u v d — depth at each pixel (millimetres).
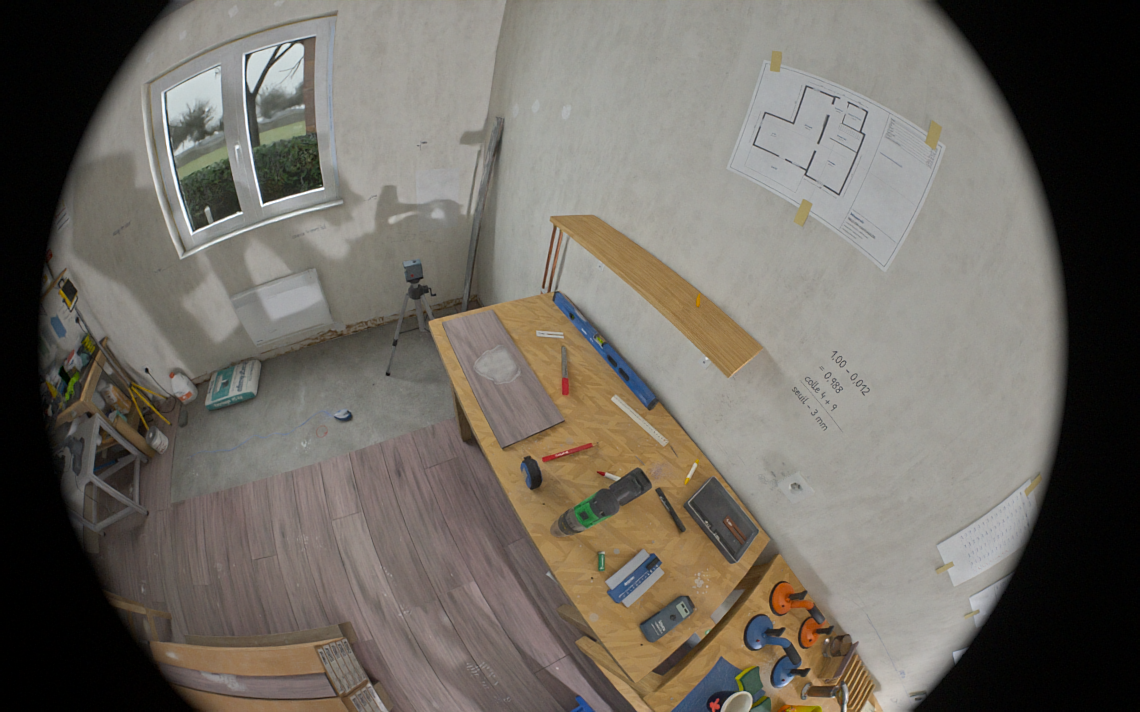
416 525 1188
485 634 882
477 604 982
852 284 377
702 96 495
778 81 333
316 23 536
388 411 1605
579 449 761
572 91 832
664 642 418
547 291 1338
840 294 405
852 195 320
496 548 1198
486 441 736
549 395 878
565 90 856
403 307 1505
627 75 630
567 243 1156
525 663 803
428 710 520
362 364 1793
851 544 388
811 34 206
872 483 362
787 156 403
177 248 713
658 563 552
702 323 600
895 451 316
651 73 569
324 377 1643
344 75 822
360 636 707
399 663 671
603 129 795
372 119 1088
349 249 1536
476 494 1376
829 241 396
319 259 1447
